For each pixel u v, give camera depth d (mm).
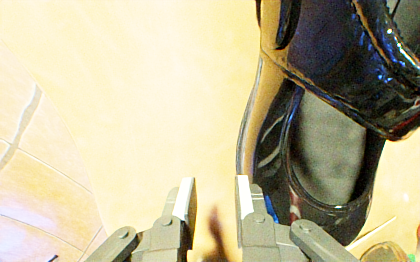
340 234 153
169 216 98
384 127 63
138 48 111
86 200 1044
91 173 155
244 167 142
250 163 132
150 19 105
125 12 104
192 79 124
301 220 102
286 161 119
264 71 93
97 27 107
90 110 127
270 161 122
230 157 168
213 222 206
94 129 134
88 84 119
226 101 138
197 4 104
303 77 71
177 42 111
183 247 103
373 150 143
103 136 138
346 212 138
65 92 121
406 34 93
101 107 126
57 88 120
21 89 742
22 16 107
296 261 103
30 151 859
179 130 147
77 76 117
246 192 117
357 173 165
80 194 1014
